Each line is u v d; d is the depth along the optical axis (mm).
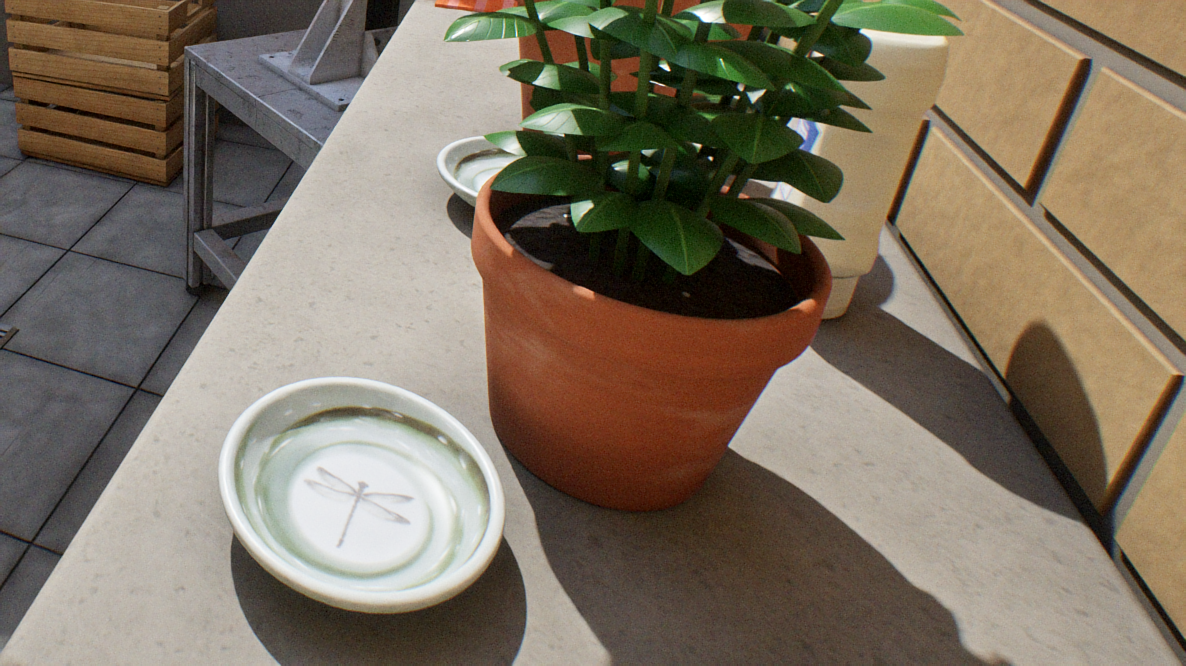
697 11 233
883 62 352
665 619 267
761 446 335
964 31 455
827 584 280
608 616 267
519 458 322
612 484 298
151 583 274
